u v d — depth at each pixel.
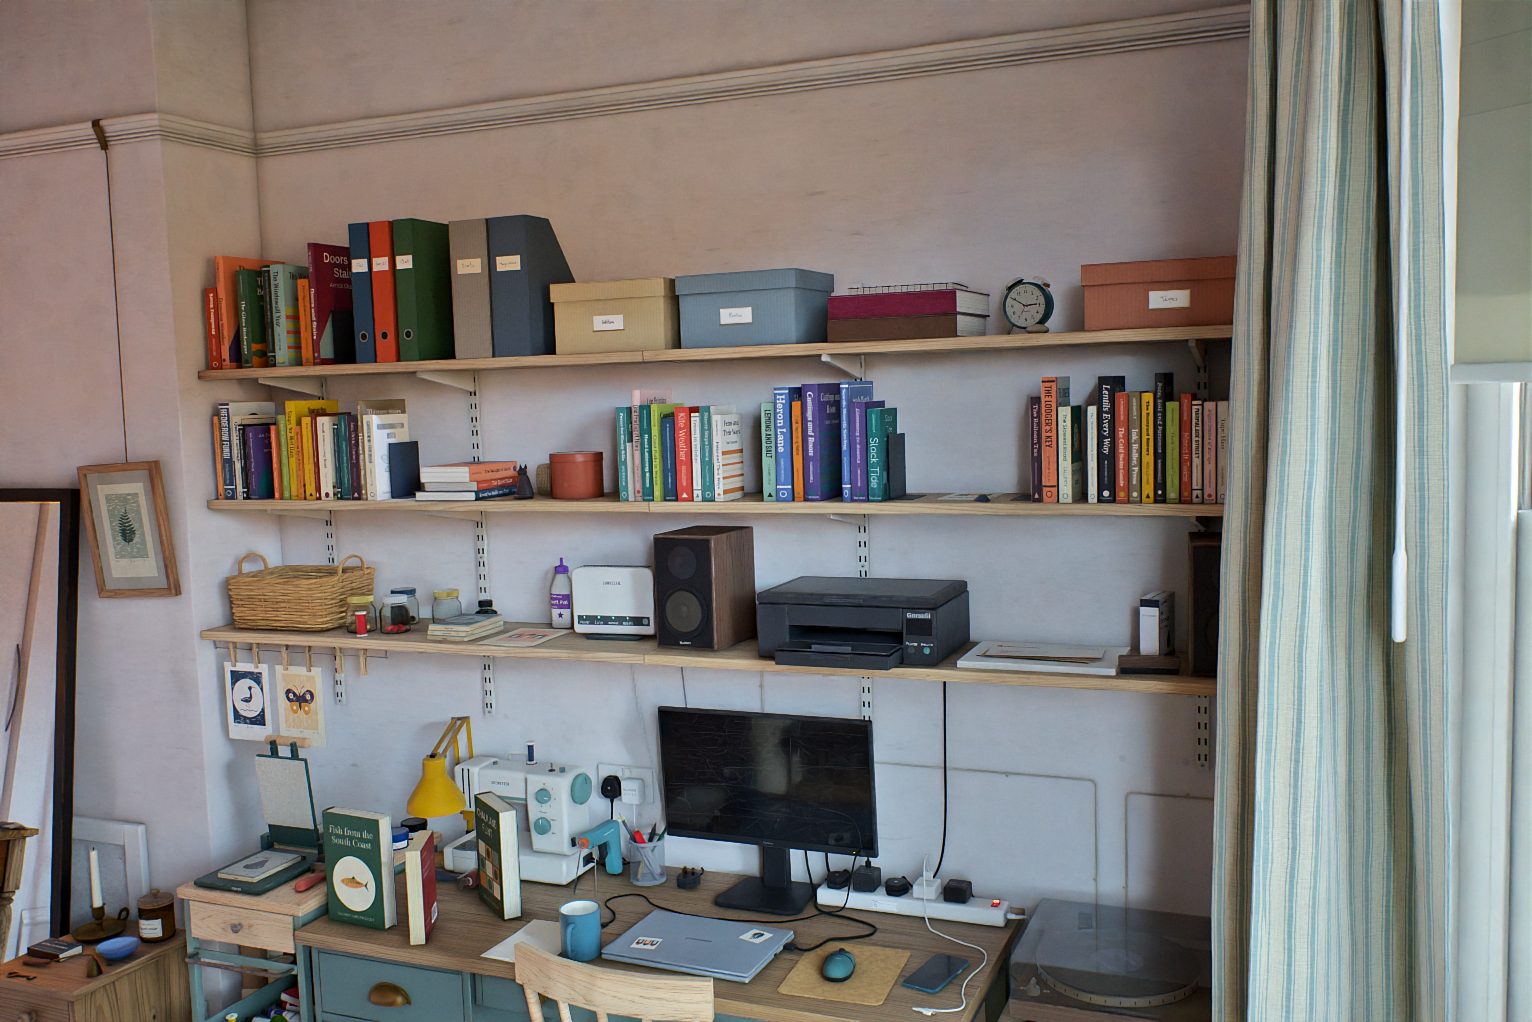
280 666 3.210
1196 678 2.424
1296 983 1.719
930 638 2.580
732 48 2.919
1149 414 2.429
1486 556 1.798
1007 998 2.799
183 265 3.226
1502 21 1.664
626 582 2.973
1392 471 1.712
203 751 3.296
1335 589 1.708
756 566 3.019
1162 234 2.618
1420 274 1.543
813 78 2.839
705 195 2.977
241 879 2.994
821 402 2.703
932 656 2.582
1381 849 1.771
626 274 3.071
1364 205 1.631
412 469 3.214
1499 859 1.808
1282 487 1.652
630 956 2.607
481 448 3.260
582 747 3.241
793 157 2.890
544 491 3.094
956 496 2.703
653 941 2.667
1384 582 1.732
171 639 3.299
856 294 2.606
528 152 3.137
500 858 2.832
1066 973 2.490
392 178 3.289
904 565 2.885
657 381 3.068
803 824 2.879
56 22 3.245
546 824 3.044
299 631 3.221
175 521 3.257
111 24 3.180
